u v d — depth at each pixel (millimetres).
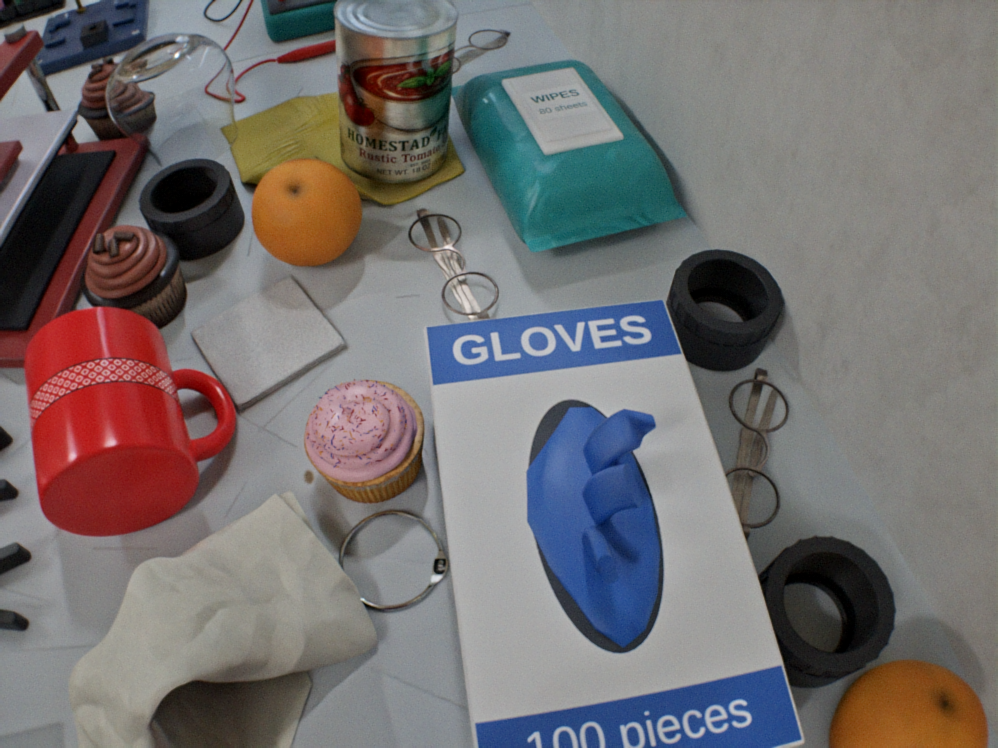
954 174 257
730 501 303
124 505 338
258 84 590
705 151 445
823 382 390
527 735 251
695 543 293
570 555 288
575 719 254
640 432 301
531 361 344
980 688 305
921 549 336
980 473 284
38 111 587
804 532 362
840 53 298
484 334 354
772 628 272
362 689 321
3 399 410
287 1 611
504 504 304
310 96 570
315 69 600
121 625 278
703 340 401
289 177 420
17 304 427
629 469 276
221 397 396
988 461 278
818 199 349
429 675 325
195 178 482
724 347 399
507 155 459
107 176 503
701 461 314
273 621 297
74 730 304
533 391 335
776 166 376
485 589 283
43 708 309
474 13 652
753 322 393
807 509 370
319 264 449
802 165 354
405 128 463
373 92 440
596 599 277
